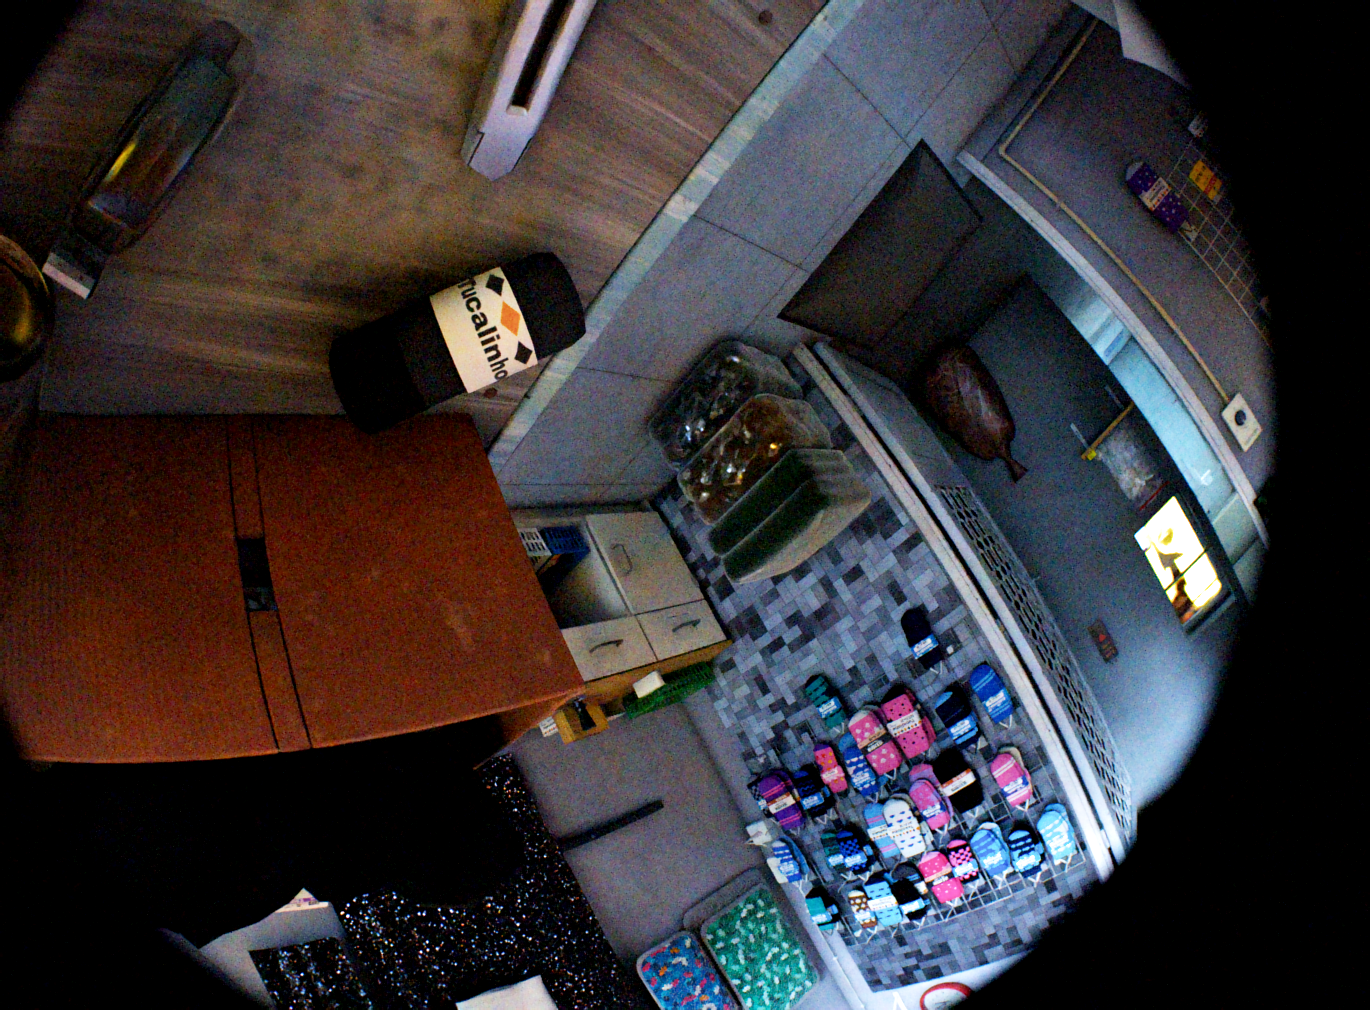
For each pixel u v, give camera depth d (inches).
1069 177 45.43
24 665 5.25
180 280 8.10
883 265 65.80
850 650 62.91
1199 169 31.48
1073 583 78.62
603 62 8.70
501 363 10.52
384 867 8.13
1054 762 41.63
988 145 52.25
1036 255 84.81
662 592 73.70
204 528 8.89
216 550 8.77
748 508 58.86
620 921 51.13
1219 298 32.72
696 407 65.01
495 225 10.47
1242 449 30.24
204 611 7.95
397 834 8.85
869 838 55.43
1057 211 46.99
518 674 10.17
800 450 56.52
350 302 10.29
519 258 11.31
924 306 79.20
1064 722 43.63
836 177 51.30
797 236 55.84
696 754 74.95
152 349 8.68
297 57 6.47
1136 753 60.78
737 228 51.70
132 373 8.76
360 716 8.25
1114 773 46.09
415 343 9.94
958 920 43.56
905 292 73.01
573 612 76.11
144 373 8.92
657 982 44.16
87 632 6.40
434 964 36.97
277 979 27.59
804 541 58.53
